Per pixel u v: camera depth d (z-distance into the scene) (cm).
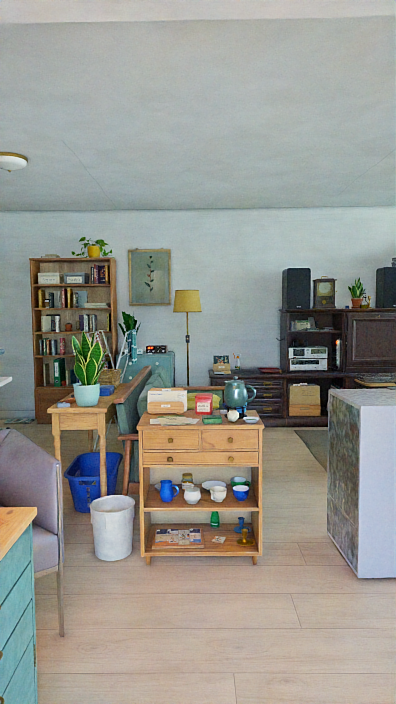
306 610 214.6
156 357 545.2
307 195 509.0
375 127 319.4
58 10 132.3
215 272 577.7
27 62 231.6
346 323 538.3
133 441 300.0
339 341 545.8
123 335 585.3
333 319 573.5
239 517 275.4
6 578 116.9
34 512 133.0
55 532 195.6
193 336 584.5
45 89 259.5
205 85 256.2
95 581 238.8
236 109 287.3
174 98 271.5
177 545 254.8
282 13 134.5
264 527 294.8
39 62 231.6
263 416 542.4
